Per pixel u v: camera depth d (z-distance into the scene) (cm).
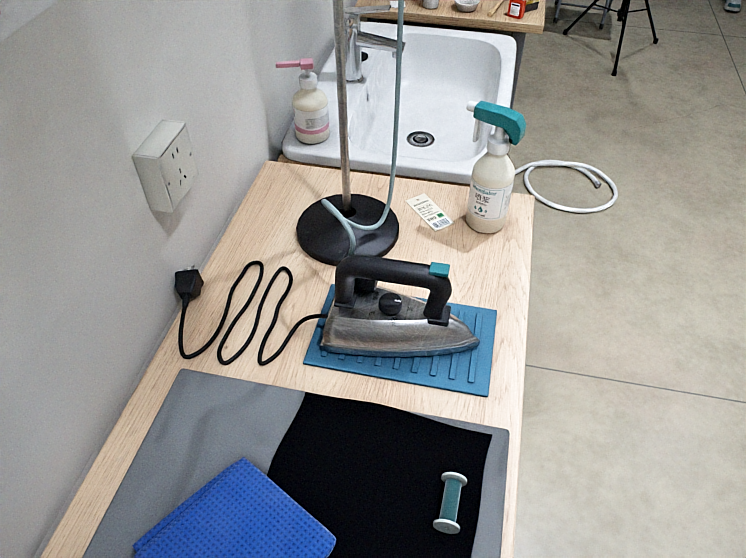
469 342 82.2
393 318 79.9
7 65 53.2
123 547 64.6
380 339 80.1
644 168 253.6
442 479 68.5
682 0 371.6
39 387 64.1
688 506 155.0
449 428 74.2
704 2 369.8
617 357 187.2
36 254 60.6
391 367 81.5
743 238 224.1
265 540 63.3
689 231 226.8
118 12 67.4
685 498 156.5
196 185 92.7
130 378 82.2
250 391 78.1
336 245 96.0
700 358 186.9
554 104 288.2
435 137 145.8
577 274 211.5
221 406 76.6
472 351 82.9
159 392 79.4
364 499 68.2
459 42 153.2
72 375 69.4
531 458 164.3
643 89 297.9
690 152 261.5
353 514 67.0
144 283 82.1
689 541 149.0
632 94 294.6
